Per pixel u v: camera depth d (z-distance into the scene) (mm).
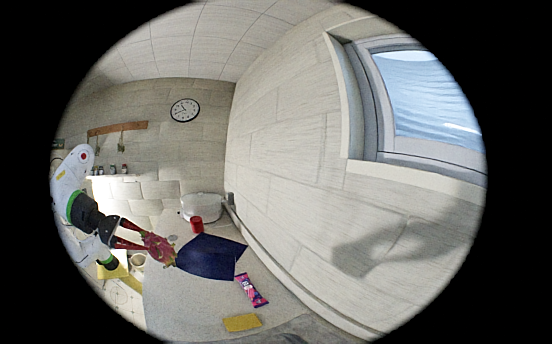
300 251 313
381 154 208
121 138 521
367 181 174
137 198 732
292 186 348
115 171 559
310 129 279
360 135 225
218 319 129
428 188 77
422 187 87
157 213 863
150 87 520
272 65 391
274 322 144
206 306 181
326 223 248
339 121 209
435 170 92
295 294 281
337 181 229
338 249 210
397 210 124
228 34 240
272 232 445
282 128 373
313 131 272
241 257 522
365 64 147
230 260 483
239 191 759
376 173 159
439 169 82
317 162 271
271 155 435
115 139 493
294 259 337
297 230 329
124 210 646
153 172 797
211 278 341
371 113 206
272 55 378
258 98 517
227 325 102
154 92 571
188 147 922
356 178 193
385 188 145
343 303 133
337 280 186
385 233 132
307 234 295
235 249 579
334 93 199
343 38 112
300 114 301
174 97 705
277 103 392
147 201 796
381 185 151
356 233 183
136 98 484
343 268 185
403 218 111
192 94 782
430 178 74
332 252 222
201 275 343
